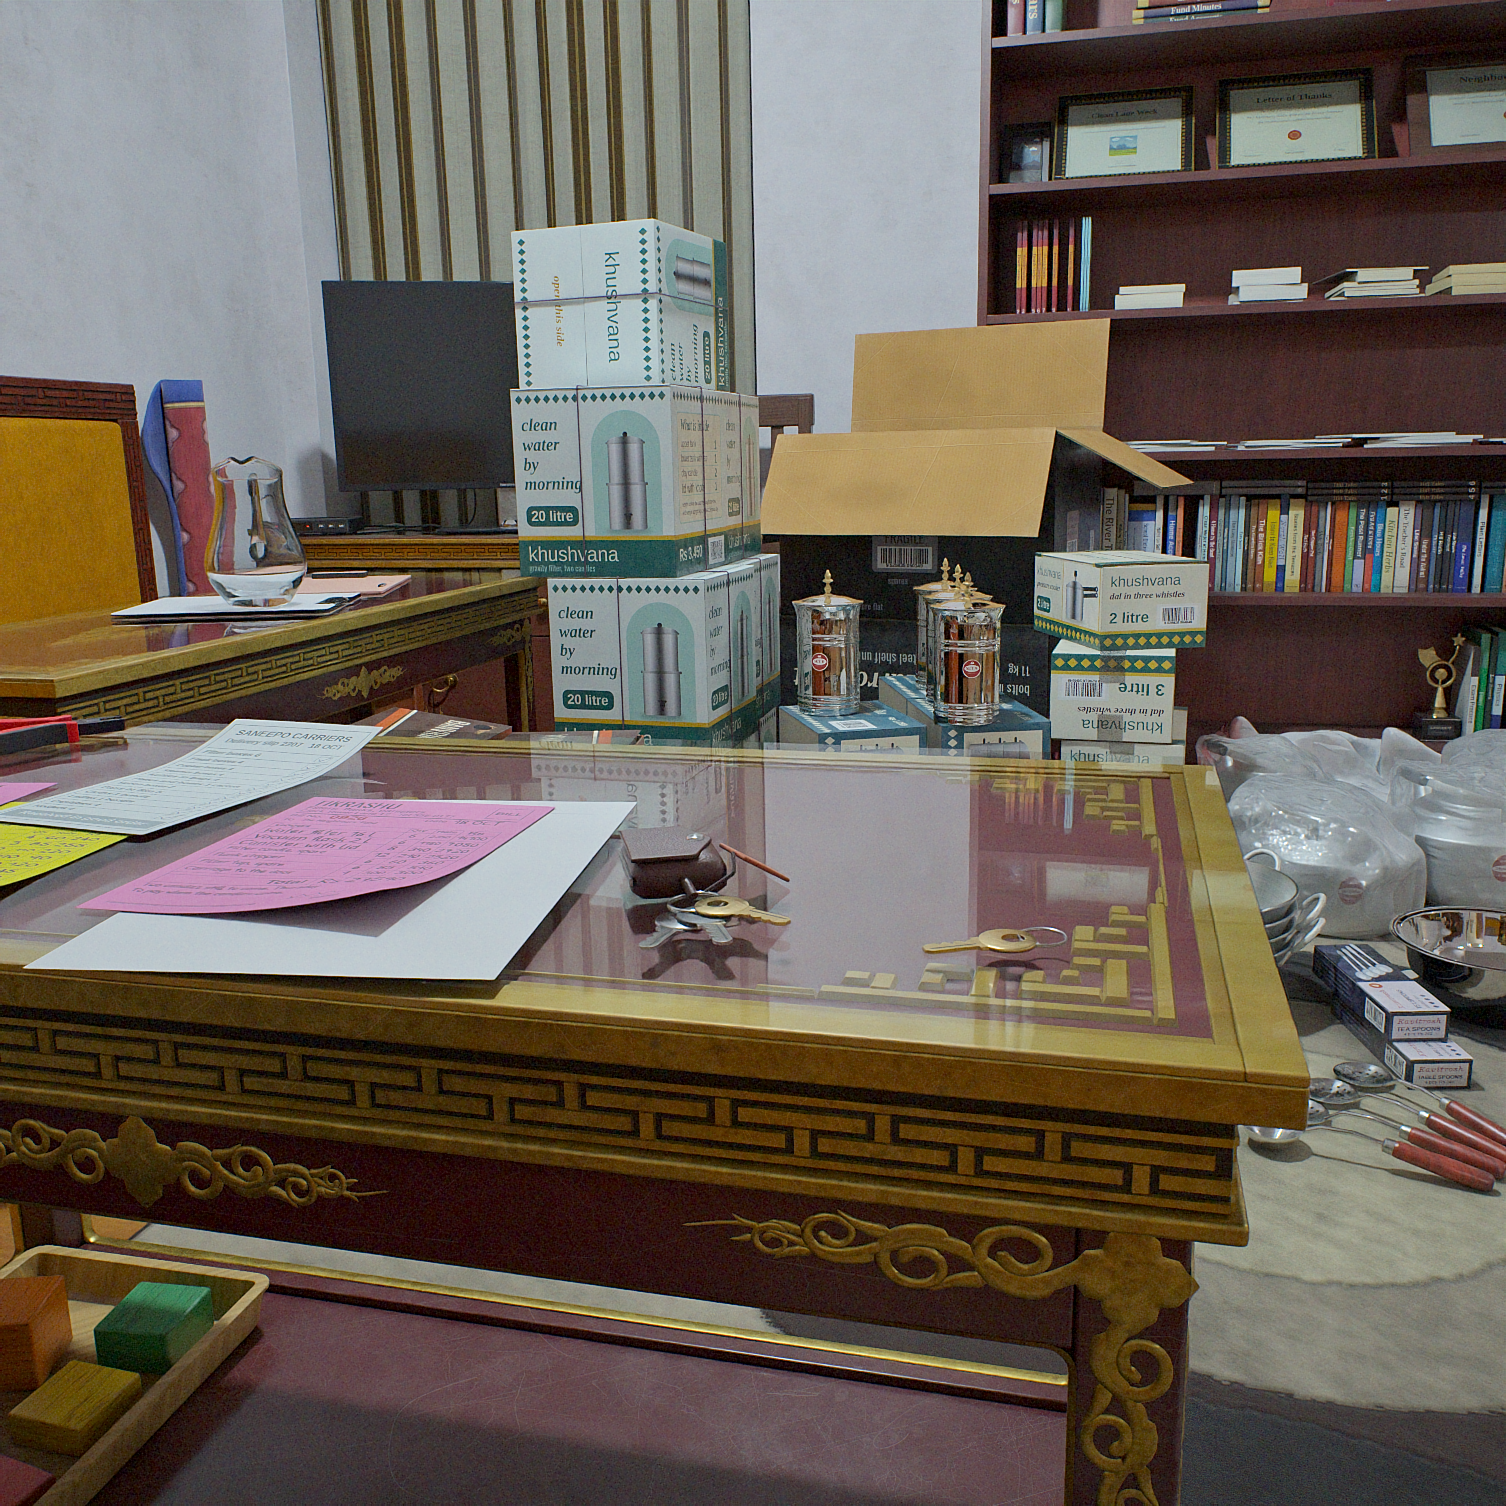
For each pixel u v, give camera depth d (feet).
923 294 12.061
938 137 11.753
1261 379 11.465
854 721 7.463
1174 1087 1.607
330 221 13.461
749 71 12.336
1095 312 10.707
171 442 11.394
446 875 2.315
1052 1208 1.733
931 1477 3.123
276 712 6.229
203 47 12.119
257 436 13.082
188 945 1.998
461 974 1.865
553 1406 3.382
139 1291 3.650
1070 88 11.353
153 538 11.716
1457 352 11.060
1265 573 11.138
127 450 10.930
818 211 12.132
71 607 10.333
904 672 10.071
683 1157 1.866
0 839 2.596
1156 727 7.757
